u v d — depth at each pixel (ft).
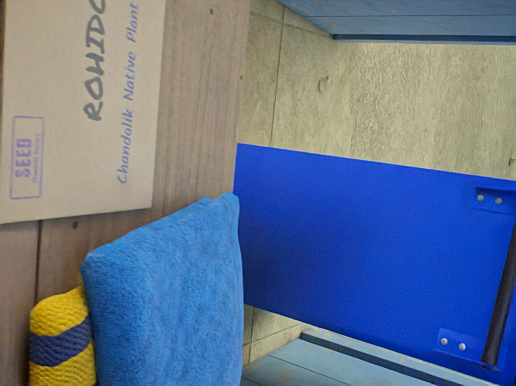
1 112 0.872
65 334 0.933
